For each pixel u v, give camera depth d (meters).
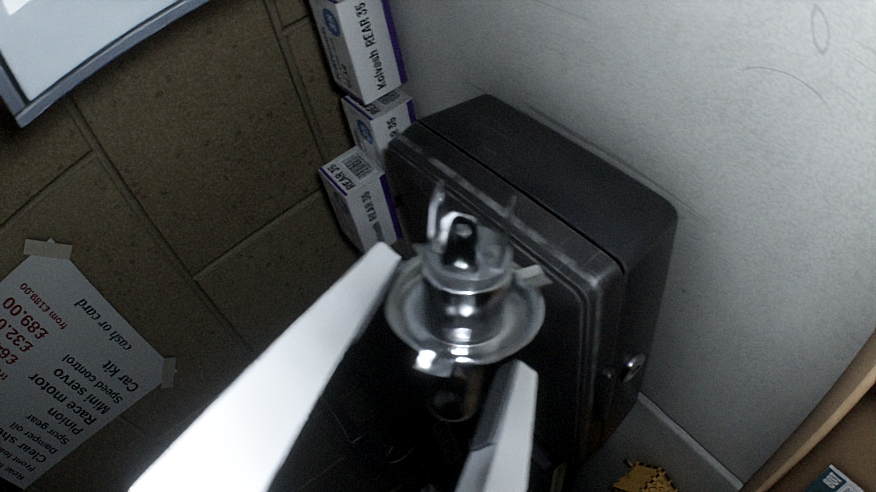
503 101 0.354
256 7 0.504
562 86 0.298
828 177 0.184
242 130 0.582
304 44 0.568
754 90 0.194
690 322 0.325
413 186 0.331
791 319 0.244
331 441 1.107
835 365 0.229
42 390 0.557
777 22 0.165
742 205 0.236
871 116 0.151
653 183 0.283
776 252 0.232
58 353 0.552
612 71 0.258
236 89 0.547
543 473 0.551
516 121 0.335
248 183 0.629
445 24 0.354
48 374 0.554
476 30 0.330
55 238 0.485
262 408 0.106
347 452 1.172
